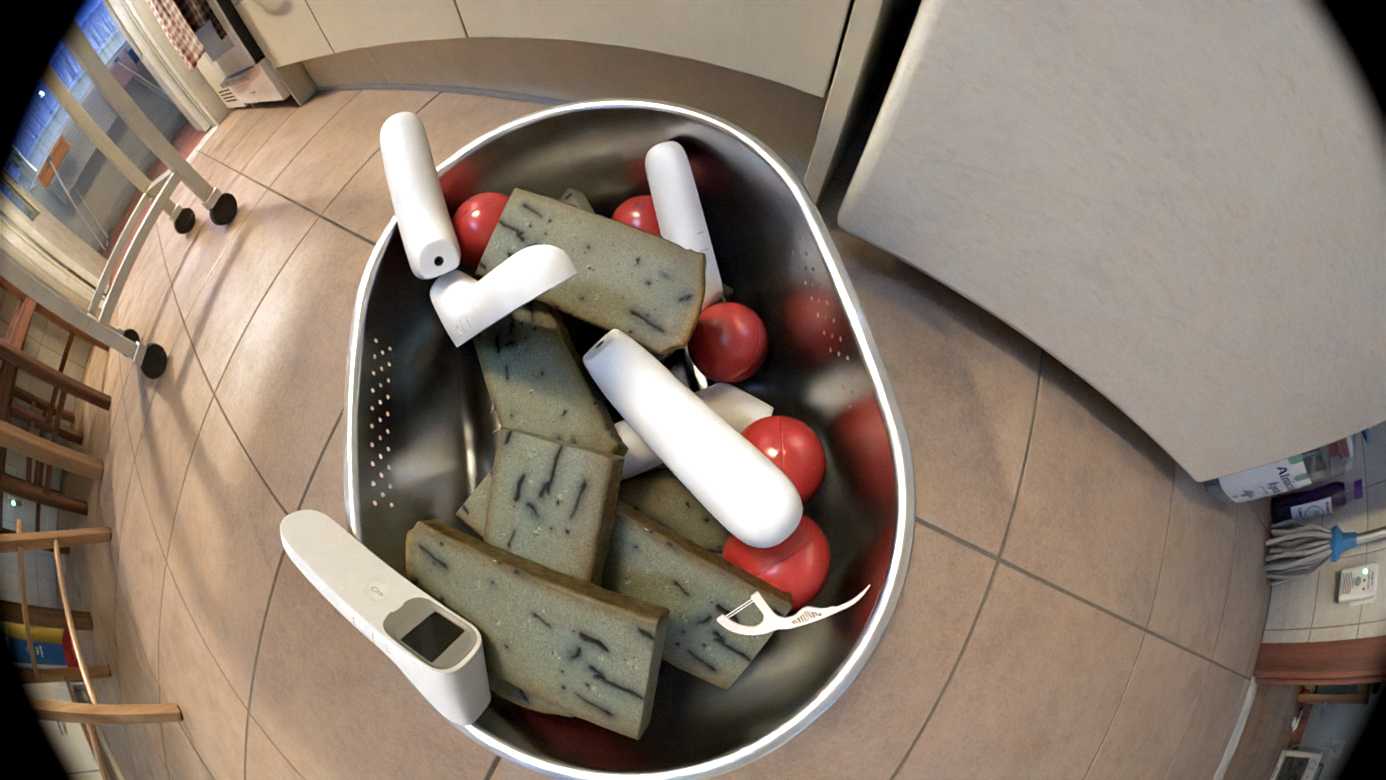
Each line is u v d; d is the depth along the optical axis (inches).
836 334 9.21
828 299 9.22
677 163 11.07
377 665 10.80
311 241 16.44
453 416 12.11
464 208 9.80
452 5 10.87
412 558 7.12
